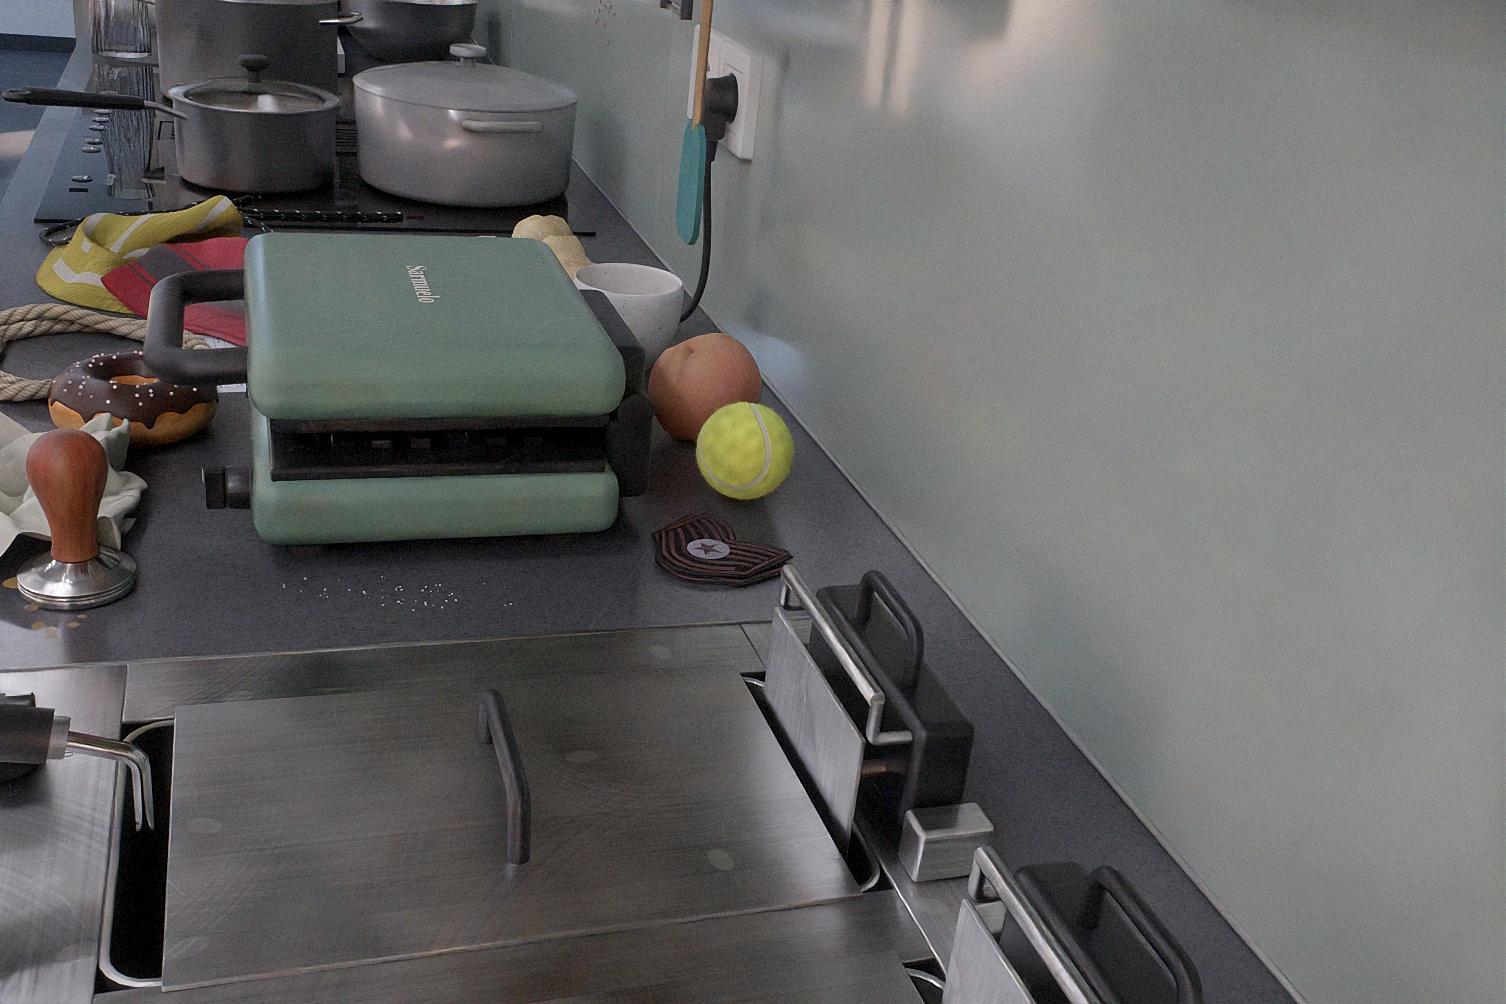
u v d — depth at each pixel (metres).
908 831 0.656
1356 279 0.572
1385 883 0.569
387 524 0.857
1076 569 0.773
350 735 0.705
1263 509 0.629
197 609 0.805
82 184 1.520
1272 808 0.631
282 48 1.874
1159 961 0.632
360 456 0.861
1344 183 0.577
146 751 0.703
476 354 0.839
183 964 0.562
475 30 2.613
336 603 0.826
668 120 1.472
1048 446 0.796
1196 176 0.665
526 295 0.936
